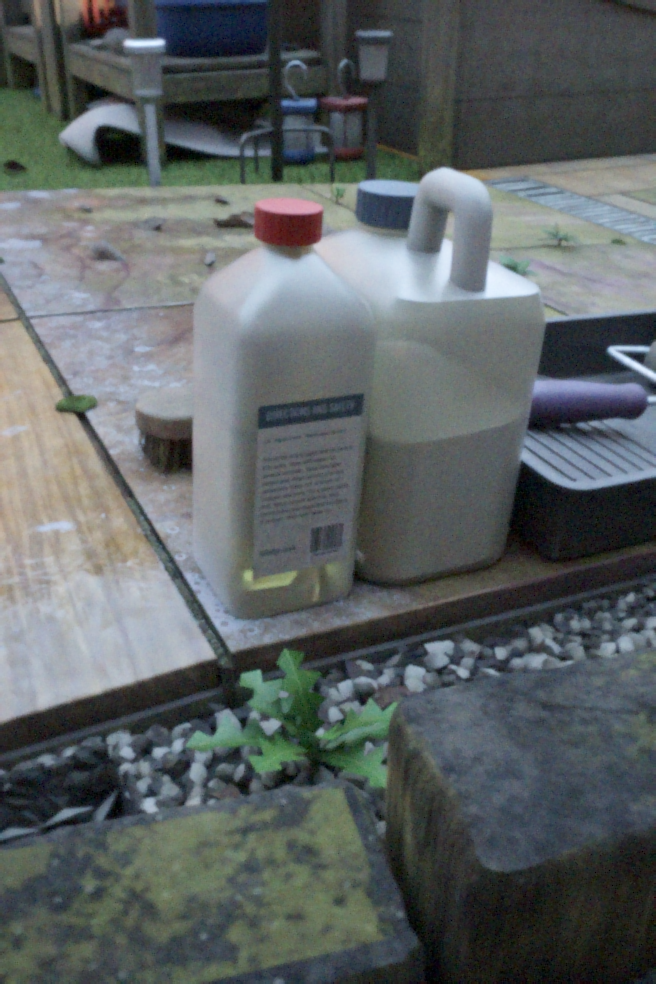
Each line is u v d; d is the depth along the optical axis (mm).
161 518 649
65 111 2597
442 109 1854
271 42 1765
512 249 1397
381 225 578
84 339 943
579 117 2067
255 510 515
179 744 503
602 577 645
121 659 523
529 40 1928
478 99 1947
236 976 289
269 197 1598
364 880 318
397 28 2071
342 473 529
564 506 606
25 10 4037
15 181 1935
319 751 481
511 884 283
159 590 578
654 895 312
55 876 320
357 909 308
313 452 514
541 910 293
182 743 502
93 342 938
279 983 287
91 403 795
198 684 529
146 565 600
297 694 476
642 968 333
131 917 305
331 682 547
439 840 316
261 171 2035
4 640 537
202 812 345
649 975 332
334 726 481
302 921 304
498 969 304
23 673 513
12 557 608
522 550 644
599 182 1909
